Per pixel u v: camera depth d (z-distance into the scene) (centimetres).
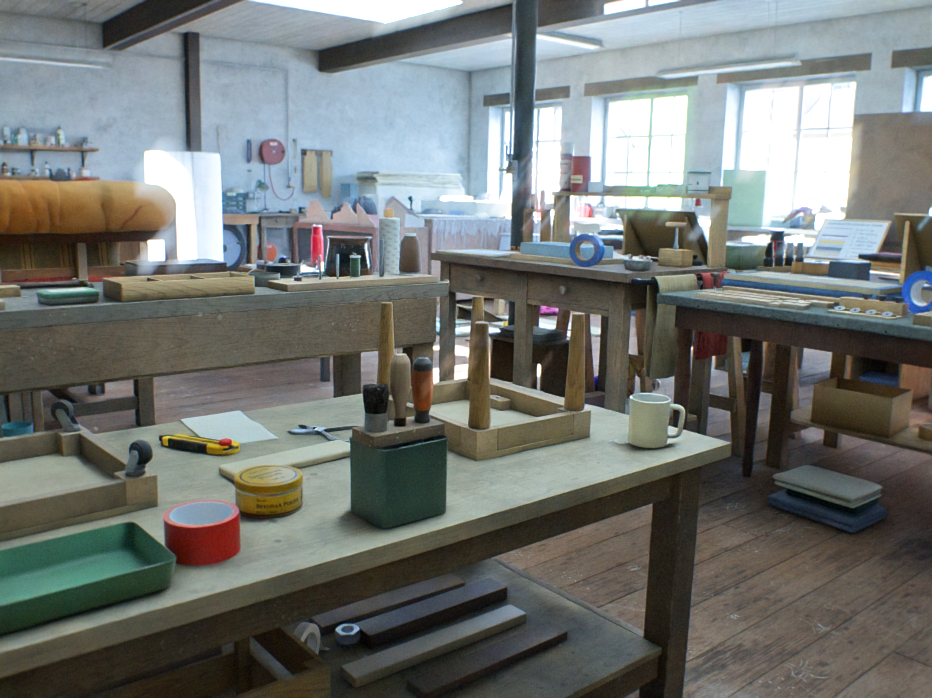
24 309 158.7
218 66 1023.8
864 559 263.5
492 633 180.3
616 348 321.7
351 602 123.4
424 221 858.9
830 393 339.8
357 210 835.8
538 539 147.3
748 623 222.4
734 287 303.6
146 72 970.3
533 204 425.6
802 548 271.9
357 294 205.7
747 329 279.0
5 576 103.4
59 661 97.2
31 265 343.6
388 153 1199.8
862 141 529.9
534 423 164.2
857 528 284.5
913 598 236.9
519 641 174.6
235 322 186.4
